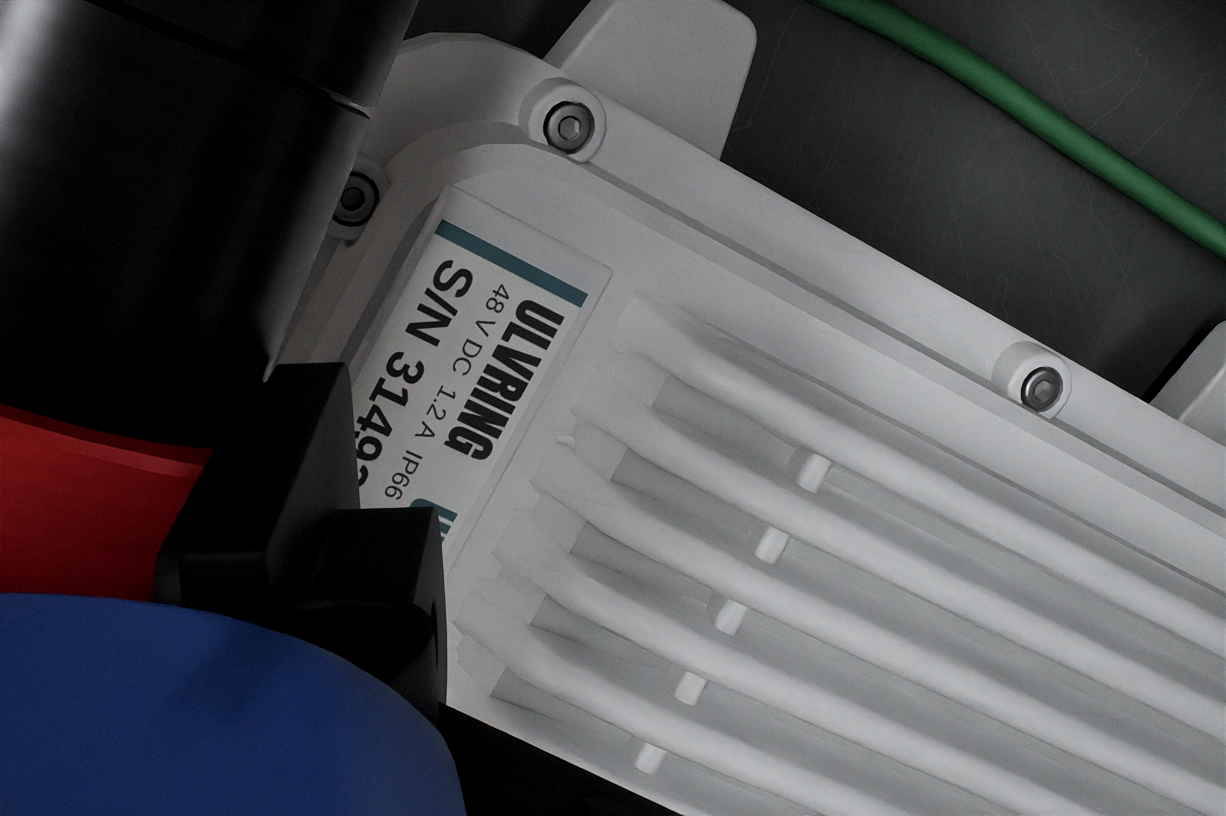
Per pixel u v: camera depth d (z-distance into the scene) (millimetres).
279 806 62
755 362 297
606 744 308
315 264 298
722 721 307
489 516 303
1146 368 411
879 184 380
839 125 374
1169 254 405
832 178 376
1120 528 340
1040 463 331
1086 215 396
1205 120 397
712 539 296
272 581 113
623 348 301
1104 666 318
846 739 310
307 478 127
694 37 336
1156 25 387
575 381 301
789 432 290
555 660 294
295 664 71
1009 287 396
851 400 309
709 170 314
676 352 290
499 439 298
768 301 307
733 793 318
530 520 304
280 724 67
